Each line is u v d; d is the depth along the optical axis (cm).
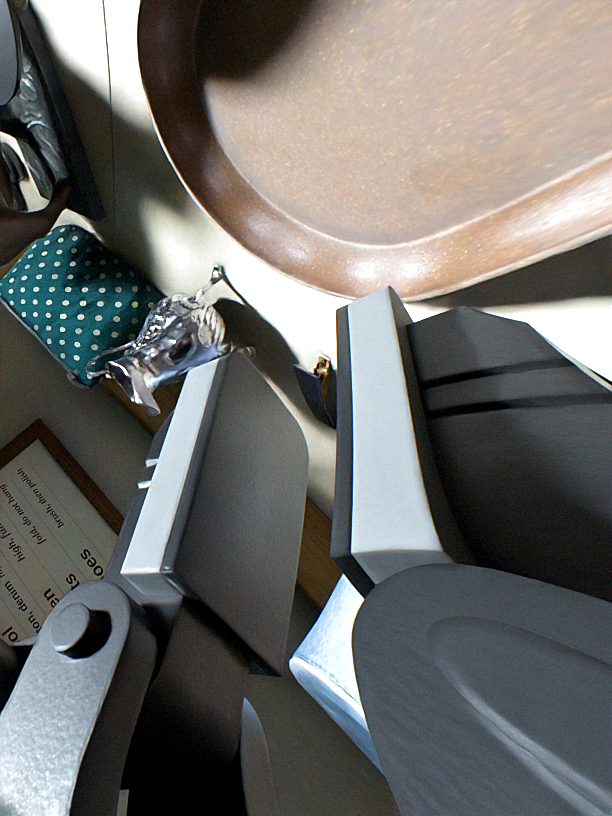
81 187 40.2
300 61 17.3
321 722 40.9
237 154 24.0
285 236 24.1
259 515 5.5
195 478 5.0
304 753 40.5
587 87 14.0
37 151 42.5
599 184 14.3
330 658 25.3
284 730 41.1
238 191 25.1
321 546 43.9
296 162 21.1
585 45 13.8
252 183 24.5
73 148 37.6
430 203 16.9
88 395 58.2
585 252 16.3
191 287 38.6
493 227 15.8
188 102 23.6
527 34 13.9
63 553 51.0
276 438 6.4
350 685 23.9
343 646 25.2
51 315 45.1
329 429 35.0
